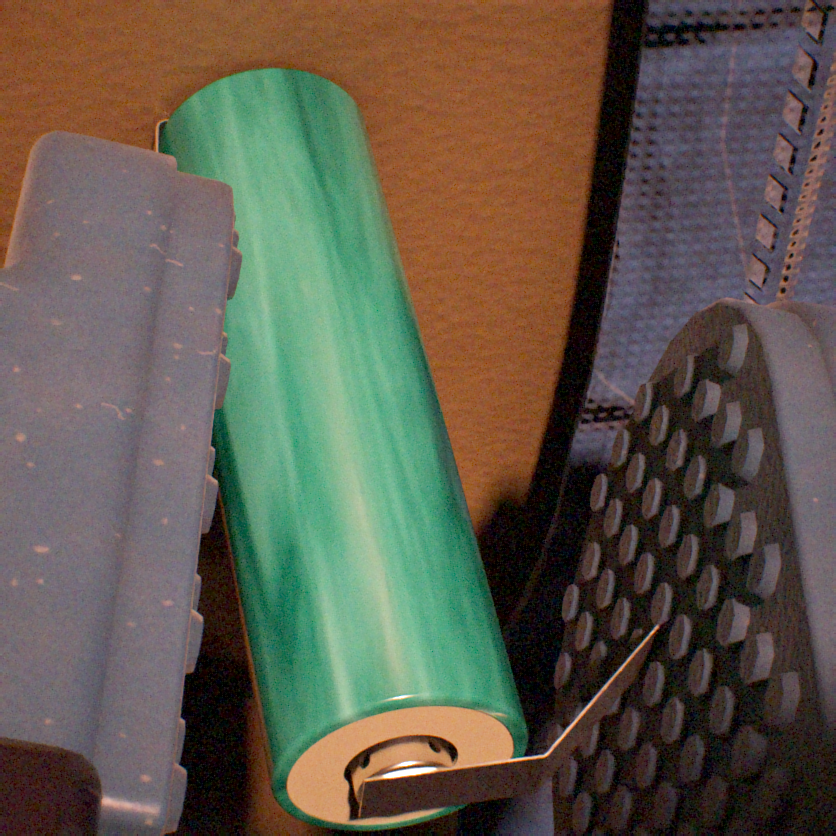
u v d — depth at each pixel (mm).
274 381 129
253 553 125
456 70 149
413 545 122
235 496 128
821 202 159
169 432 102
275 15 143
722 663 116
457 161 156
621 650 134
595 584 142
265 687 121
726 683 115
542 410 182
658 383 138
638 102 147
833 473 113
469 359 174
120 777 88
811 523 110
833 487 113
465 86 151
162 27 142
